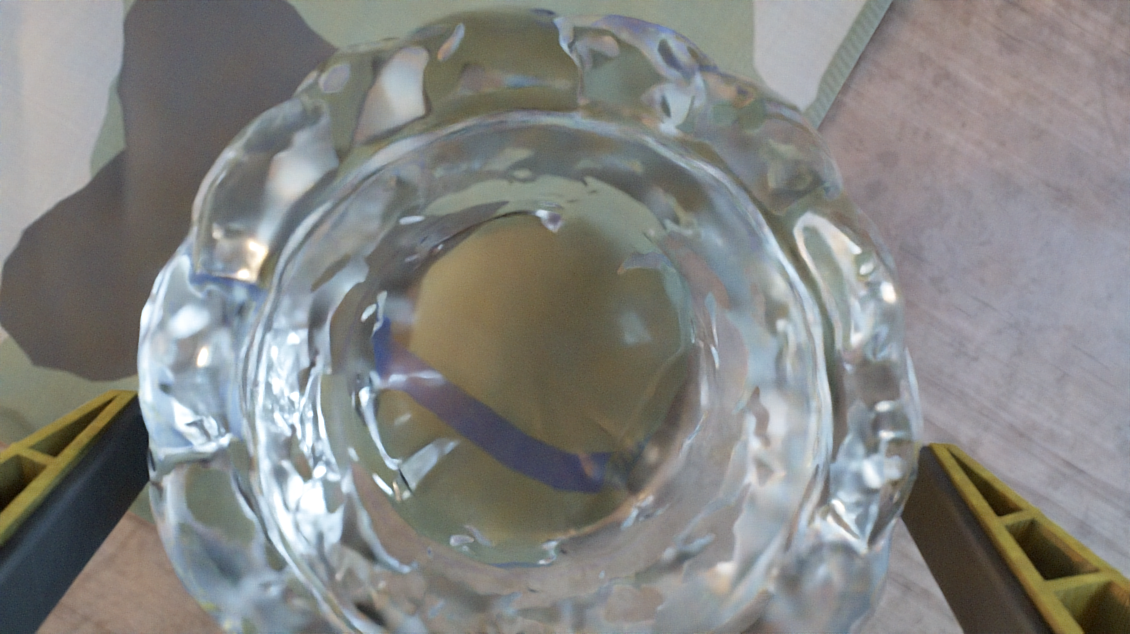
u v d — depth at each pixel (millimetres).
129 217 139
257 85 141
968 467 96
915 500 98
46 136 139
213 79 140
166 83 140
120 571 139
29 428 138
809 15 145
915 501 98
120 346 139
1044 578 87
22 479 86
